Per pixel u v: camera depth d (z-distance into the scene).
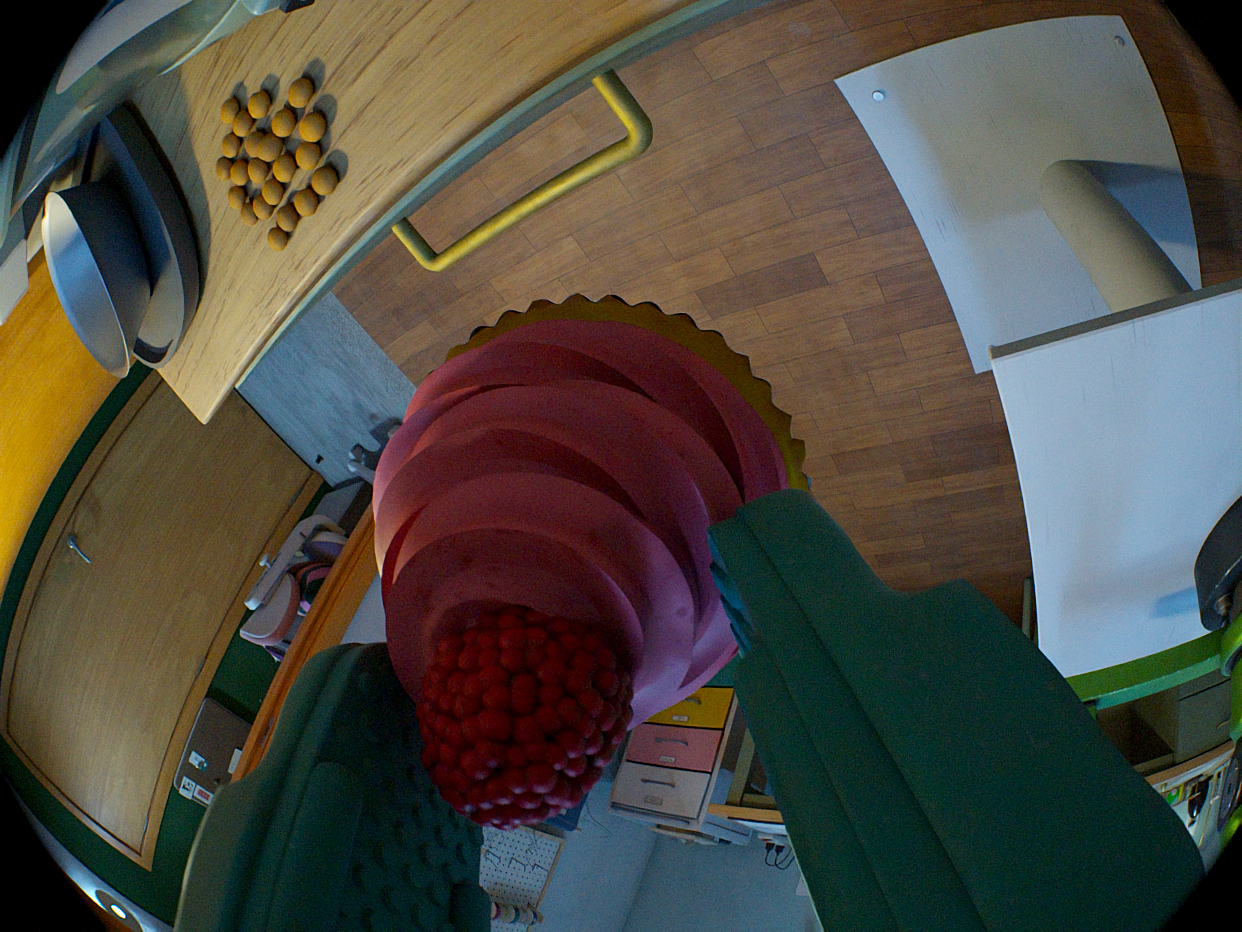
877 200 0.794
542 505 0.053
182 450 1.678
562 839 1.585
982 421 1.044
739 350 1.132
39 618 0.930
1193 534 0.237
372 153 0.124
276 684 1.089
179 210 0.145
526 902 1.391
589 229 1.013
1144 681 0.246
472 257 1.136
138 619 1.379
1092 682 0.285
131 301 0.160
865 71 0.618
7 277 0.088
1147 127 0.411
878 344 1.008
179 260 0.156
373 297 1.307
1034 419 0.243
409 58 0.099
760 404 0.078
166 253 0.163
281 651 1.459
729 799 1.385
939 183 0.713
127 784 1.060
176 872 1.044
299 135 0.121
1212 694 0.611
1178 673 0.223
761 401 0.078
